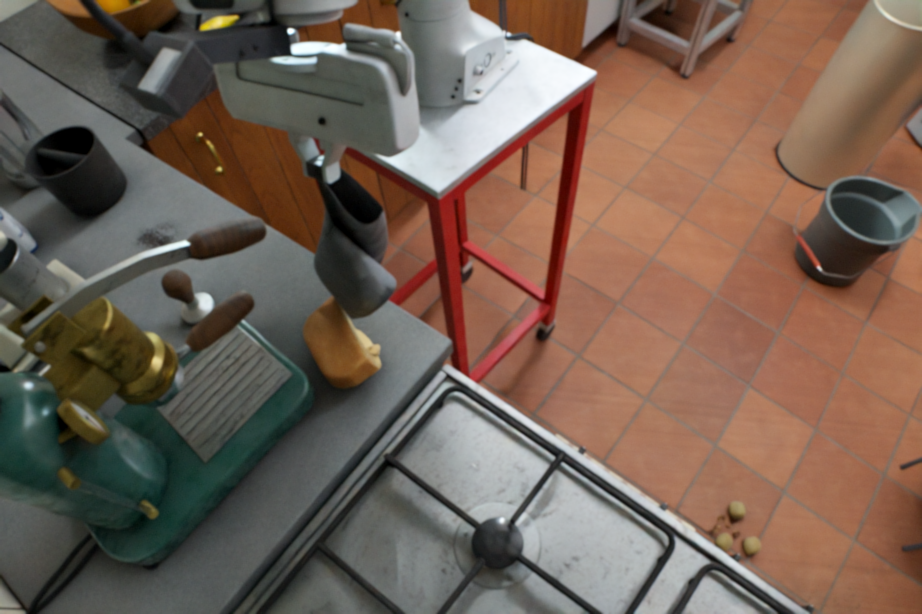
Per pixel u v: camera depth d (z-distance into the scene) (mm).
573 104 847
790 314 1659
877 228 1614
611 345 1657
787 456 1483
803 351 1606
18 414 387
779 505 1432
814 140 1728
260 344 636
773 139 1973
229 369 623
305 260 733
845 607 1312
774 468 1473
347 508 608
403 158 770
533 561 585
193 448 588
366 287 568
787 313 1664
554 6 1734
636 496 598
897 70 1441
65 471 419
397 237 1877
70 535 605
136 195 822
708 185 1892
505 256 1812
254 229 492
